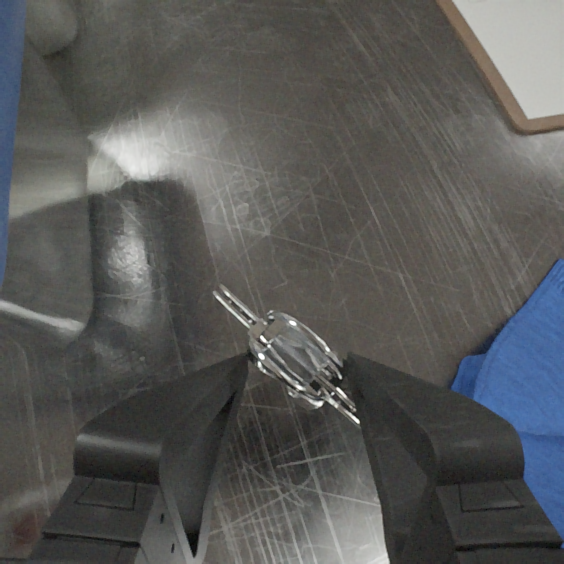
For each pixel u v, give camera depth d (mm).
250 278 182
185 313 179
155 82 229
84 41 253
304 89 215
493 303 167
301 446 157
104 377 173
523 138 193
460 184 187
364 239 183
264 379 167
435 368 161
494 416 72
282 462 155
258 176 198
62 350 179
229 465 157
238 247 187
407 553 76
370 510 146
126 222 198
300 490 151
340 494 149
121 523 58
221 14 246
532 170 186
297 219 189
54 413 170
